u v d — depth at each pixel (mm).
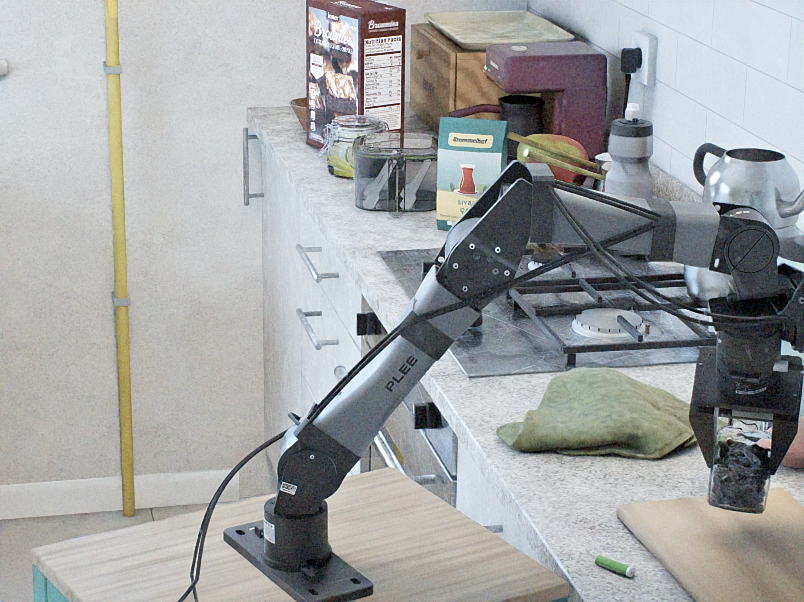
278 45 3972
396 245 3020
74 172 3959
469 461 2396
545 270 1760
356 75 3497
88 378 4105
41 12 3843
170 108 3962
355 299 3082
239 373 4179
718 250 1766
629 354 2526
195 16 3914
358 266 2908
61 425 4125
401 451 2769
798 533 1966
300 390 3692
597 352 2532
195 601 1810
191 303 4104
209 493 4235
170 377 4146
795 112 2758
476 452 2236
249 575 1872
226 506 2029
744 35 2925
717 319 1795
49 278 4017
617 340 2573
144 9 3887
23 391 4082
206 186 4031
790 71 2767
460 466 2444
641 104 3398
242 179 4044
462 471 2435
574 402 2272
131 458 4126
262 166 4022
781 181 2551
